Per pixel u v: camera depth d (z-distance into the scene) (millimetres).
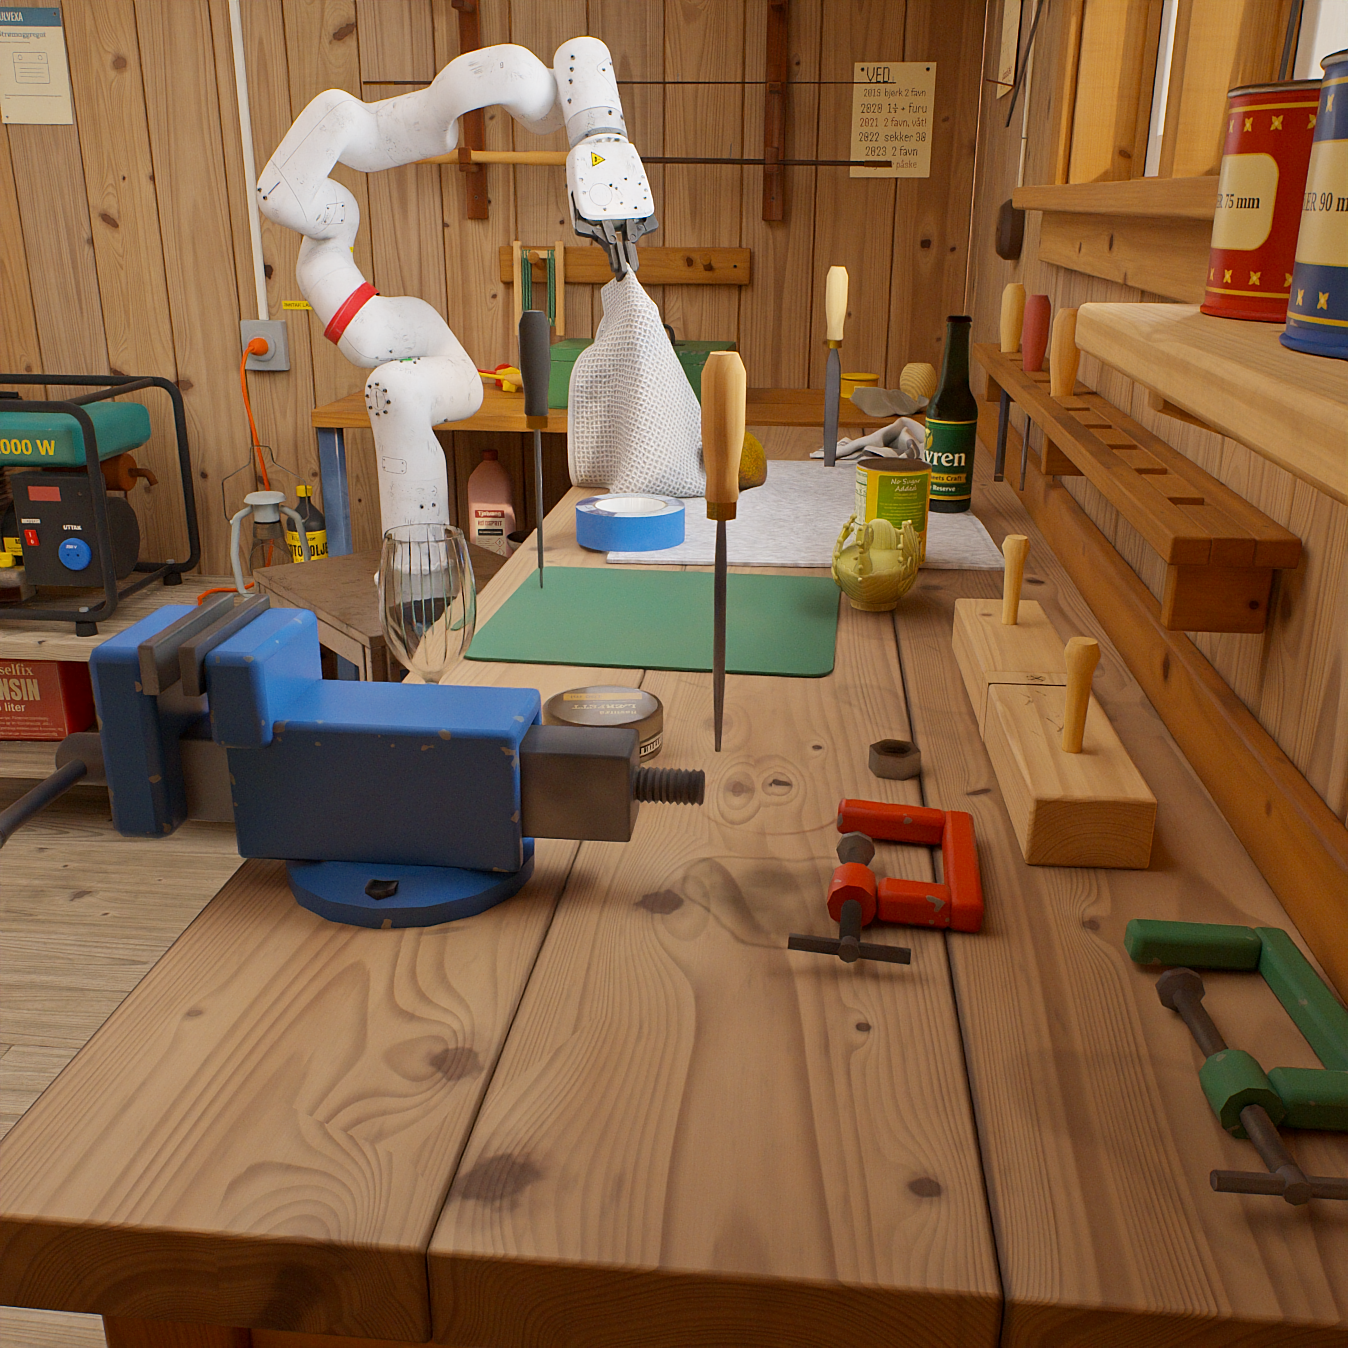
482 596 1291
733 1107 568
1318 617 752
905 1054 604
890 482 1341
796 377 2709
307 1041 611
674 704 1019
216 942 691
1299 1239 497
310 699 742
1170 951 662
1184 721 928
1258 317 490
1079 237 1408
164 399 2858
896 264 2616
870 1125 557
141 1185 521
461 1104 569
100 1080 583
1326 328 380
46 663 2732
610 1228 501
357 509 2895
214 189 2703
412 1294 497
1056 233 1548
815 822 827
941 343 2656
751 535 1508
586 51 1710
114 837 2757
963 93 2504
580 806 723
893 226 2597
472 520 2714
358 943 691
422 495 1871
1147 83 1505
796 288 2652
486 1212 508
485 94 1704
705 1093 577
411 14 2557
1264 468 850
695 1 2501
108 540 2499
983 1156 541
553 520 1596
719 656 906
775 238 2625
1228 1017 632
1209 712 872
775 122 2535
